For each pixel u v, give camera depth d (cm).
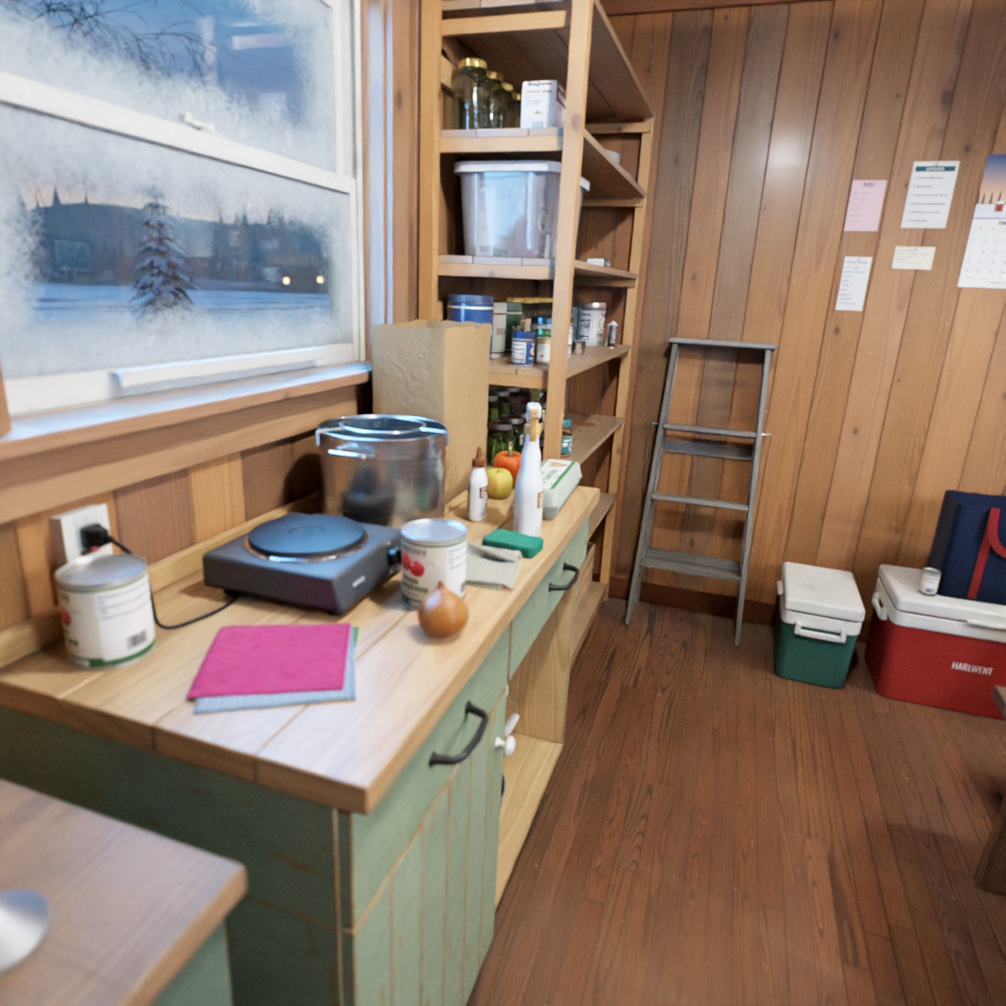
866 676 264.4
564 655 192.1
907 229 247.7
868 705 245.3
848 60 240.1
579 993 140.0
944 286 248.7
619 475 301.4
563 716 197.6
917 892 167.9
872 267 254.5
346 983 78.4
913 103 237.5
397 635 98.9
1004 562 232.2
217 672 86.5
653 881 167.5
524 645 132.1
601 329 273.2
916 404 261.6
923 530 272.5
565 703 196.3
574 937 152.0
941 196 241.6
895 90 238.1
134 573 87.7
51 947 51.2
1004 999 142.8
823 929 156.8
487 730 115.6
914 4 230.3
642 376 291.8
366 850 75.8
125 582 85.5
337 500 130.4
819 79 244.3
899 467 269.2
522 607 126.6
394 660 92.3
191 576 115.0
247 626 98.6
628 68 204.0
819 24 240.1
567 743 217.1
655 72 260.2
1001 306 244.8
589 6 153.8
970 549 234.1
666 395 276.5
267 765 72.5
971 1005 141.3
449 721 96.4
